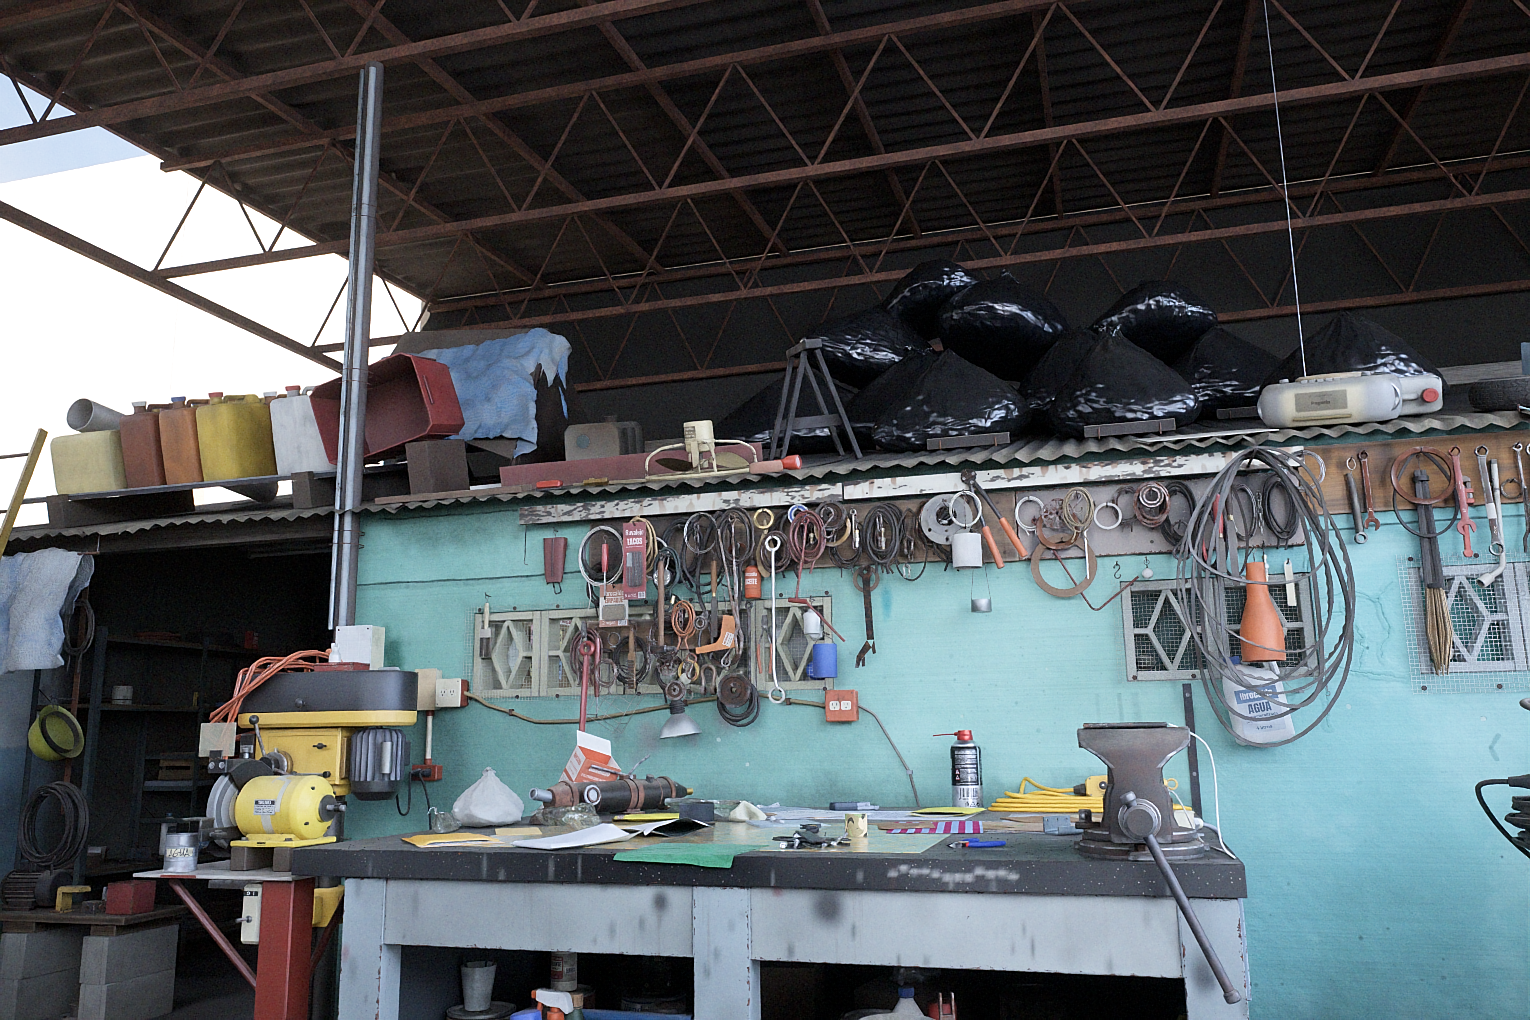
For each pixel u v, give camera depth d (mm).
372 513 4641
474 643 4408
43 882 5259
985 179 8088
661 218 8662
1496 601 3516
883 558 3909
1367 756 3459
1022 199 8486
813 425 4970
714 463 4172
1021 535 3853
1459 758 3389
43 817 6218
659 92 6663
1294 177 8177
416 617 4496
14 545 5281
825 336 6254
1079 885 2088
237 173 7725
